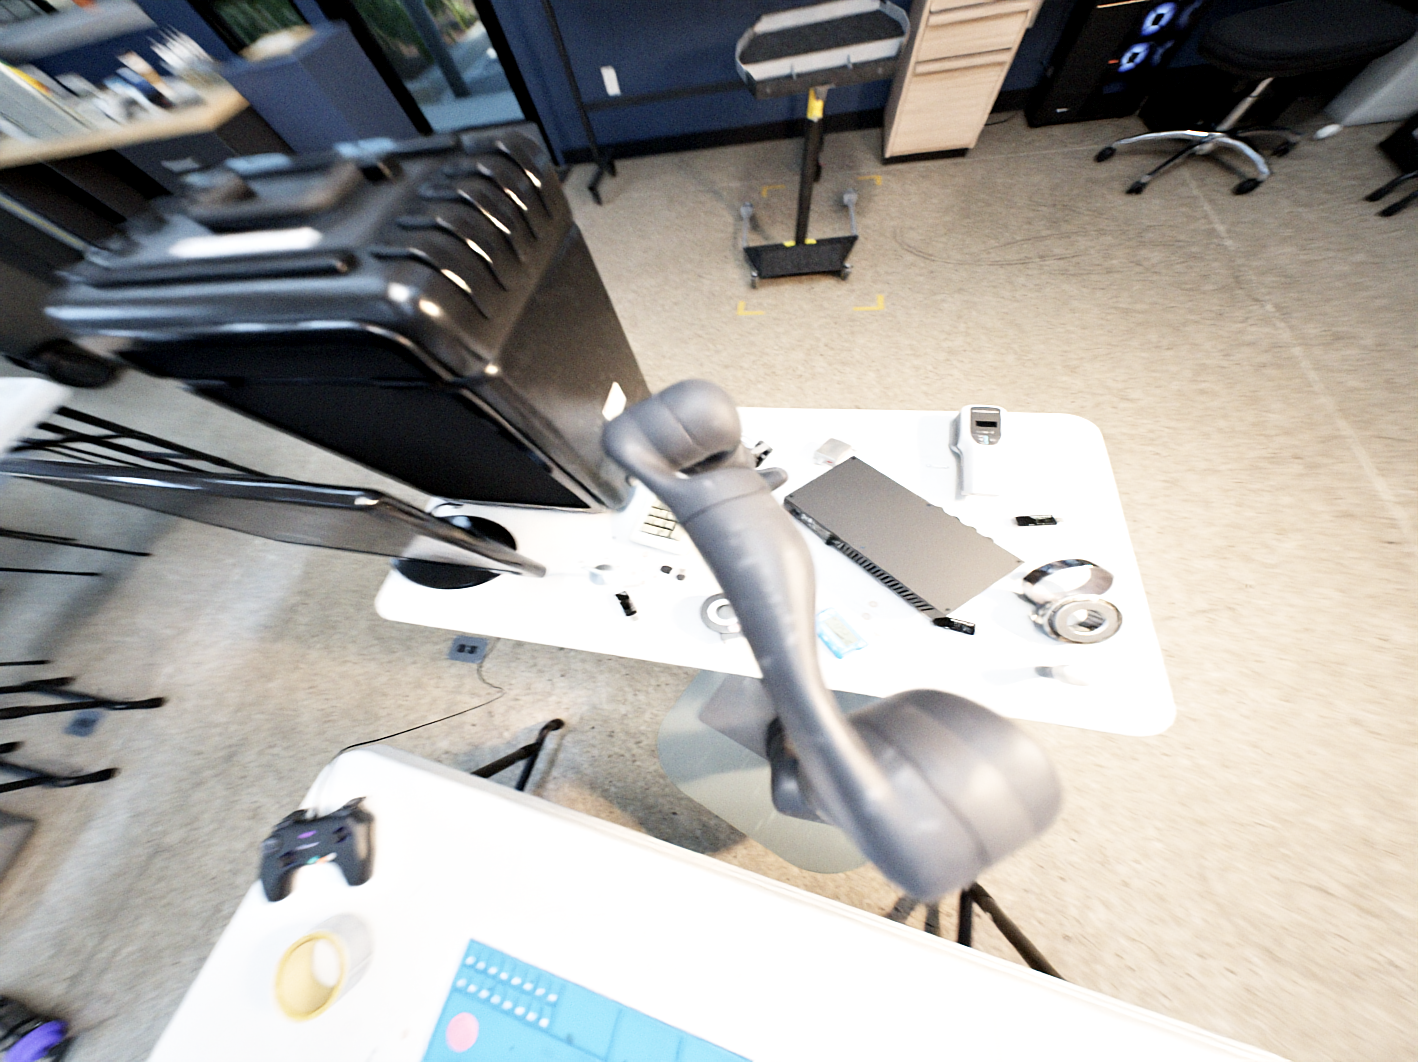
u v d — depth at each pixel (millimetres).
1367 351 1276
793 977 434
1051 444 665
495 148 335
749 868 939
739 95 2294
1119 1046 380
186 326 322
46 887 1160
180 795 1220
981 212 1871
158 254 345
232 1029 487
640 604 649
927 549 546
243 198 375
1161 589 1066
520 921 491
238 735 1278
